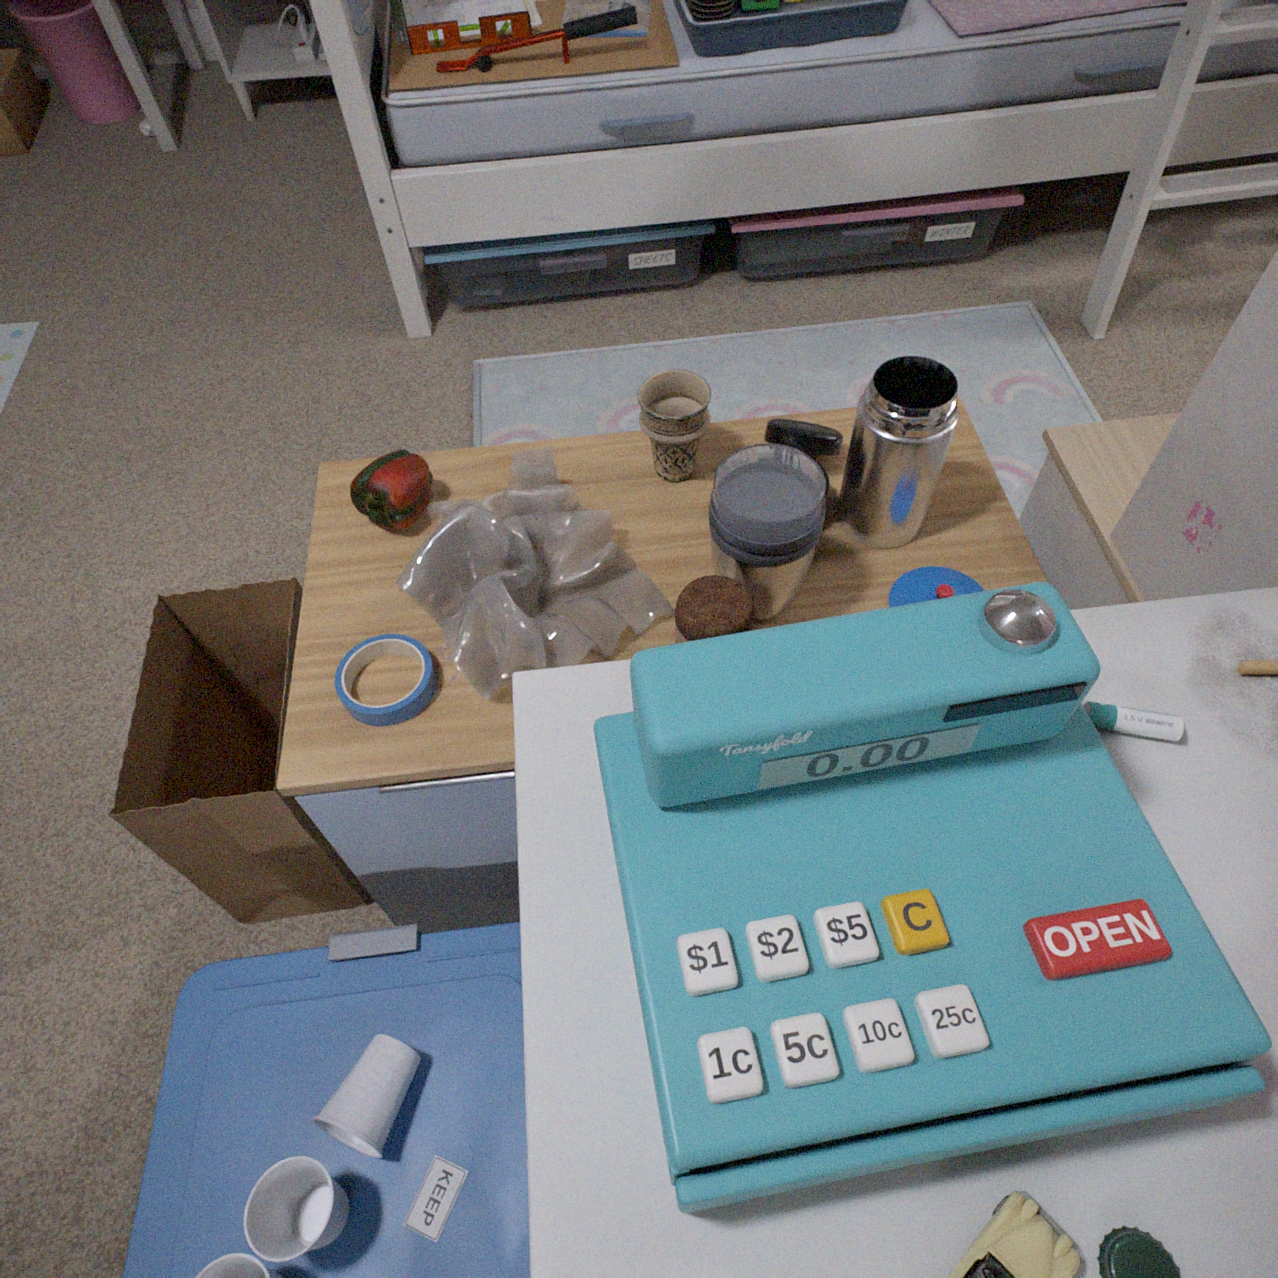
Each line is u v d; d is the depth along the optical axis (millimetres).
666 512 1029
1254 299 673
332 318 2058
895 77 1738
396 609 964
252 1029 911
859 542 989
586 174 1768
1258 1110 410
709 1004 377
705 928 395
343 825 924
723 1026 372
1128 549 858
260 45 2585
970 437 1077
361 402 1889
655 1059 367
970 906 396
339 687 881
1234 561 721
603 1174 404
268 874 1155
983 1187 396
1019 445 1730
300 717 891
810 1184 381
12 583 1640
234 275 2166
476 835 978
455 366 1945
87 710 1479
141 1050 1178
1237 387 698
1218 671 538
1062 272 2042
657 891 405
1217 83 1791
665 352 1935
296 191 2371
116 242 2260
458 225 1822
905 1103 354
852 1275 380
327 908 1259
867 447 893
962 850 411
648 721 386
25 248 2256
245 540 1679
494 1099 865
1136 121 1811
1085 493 920
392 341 2002
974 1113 407
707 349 1935
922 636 403
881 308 1999
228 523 1705
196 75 2757
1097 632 558
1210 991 374
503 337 1996
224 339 2027
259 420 1869
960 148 1811
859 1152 362
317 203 2335
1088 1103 369
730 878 407
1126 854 407
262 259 2200
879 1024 363
